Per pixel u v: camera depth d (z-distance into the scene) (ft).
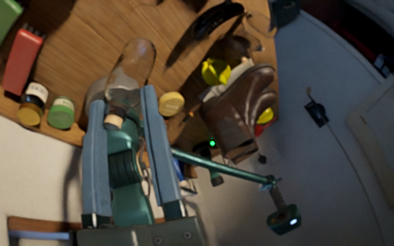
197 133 2.400
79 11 0.741
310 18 3.457
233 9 0.961
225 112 1.675
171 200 0.305
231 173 1.443
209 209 3.130
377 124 1.678
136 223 0.800
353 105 2.409
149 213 0.844
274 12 3.317
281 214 1.174
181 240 0.238
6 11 0.412
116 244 0.179
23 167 0.804
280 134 3.035
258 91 1.674
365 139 1.910
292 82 3.254
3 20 0.433
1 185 0.585
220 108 1.726
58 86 1.071
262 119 2.435
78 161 1.322
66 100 1.163
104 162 0.392
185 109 1.877
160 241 0.237
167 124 1.839
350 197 1.933
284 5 3.141
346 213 1.864
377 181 1.707
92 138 0.390
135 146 1.127
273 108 2.622
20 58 0.655
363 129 1.895
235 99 1.683
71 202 1.035
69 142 1.282
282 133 3.022
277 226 1.125
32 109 0.822
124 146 1.039
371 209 1.595
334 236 1.813
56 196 0.945
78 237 0.182
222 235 2.802
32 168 0.871
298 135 2.851
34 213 0.712
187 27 1.108
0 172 0.616
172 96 1.540
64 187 1.053
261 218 2.621
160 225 0.253
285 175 2.719
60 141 1.237
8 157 0.718
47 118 1.067
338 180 2.174
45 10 0.623
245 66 1.595
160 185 0.321
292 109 3.075
